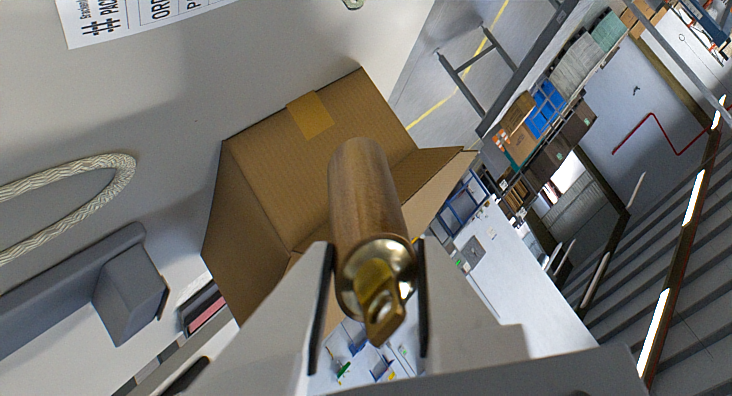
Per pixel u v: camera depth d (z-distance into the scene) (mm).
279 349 98
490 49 4169
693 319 12672
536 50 3238
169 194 561
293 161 606
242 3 451
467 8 3731
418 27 851
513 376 89
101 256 523
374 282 125
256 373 90
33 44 343
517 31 5840
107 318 547
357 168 164
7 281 498
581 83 11121
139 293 521
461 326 113
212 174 604
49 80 366
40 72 359
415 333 9578
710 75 21642
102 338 698
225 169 586
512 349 105
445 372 88
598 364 95
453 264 135
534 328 11165
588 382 91
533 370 91
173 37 407
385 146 698
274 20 510
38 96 371
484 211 12146
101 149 441
